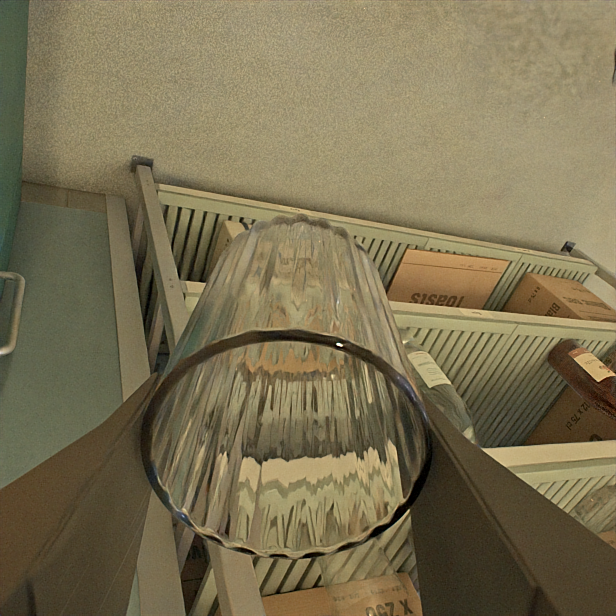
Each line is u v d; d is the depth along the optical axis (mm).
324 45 1182
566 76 1444
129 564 118
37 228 1006
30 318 794
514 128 1491
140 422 119
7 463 588
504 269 1599
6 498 88
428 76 1310
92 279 928
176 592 530
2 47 571
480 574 94
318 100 1254
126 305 894
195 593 930
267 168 1316
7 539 79
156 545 564
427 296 1544
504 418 1362
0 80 577
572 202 1750
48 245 971
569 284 1683
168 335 741
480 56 1323
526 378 1277
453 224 1634
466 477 103
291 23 1132
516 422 1397
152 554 554
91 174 1183
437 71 1310
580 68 1443
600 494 867
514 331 1143
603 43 1419
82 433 654
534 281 1610
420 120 1377
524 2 1276
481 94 1390
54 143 1120
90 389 717
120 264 992
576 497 839
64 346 769
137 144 1177
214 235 1201
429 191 1526
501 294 1666
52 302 841
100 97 1096
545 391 1356
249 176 1313
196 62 1116
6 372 694
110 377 748
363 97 1286
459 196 1575
